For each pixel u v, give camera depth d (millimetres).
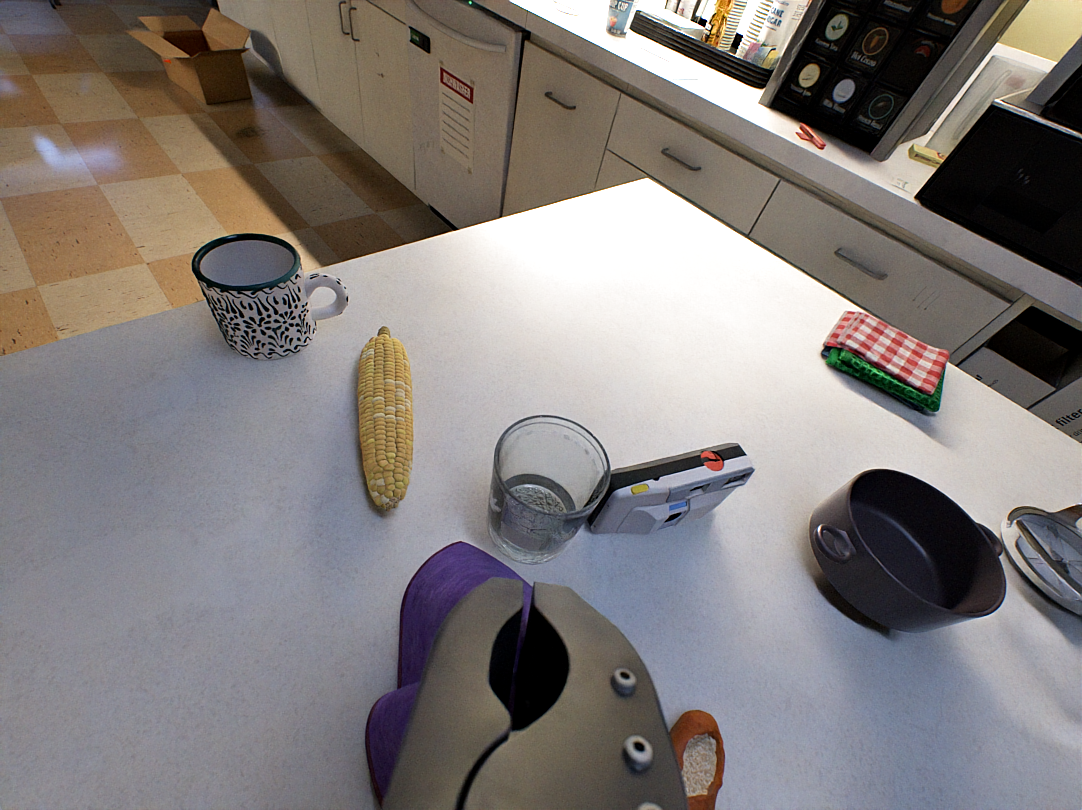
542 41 1298
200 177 2060
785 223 1017
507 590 171
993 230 766
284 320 420
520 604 160
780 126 980
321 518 358
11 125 2047
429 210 2234
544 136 1413
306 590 324
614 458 446
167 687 277
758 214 1051
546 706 148
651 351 558
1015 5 913
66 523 323
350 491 376
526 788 93
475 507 387
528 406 468
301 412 415
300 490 369
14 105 2152
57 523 322
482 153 1633
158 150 2134
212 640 296
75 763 250
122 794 246
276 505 358
